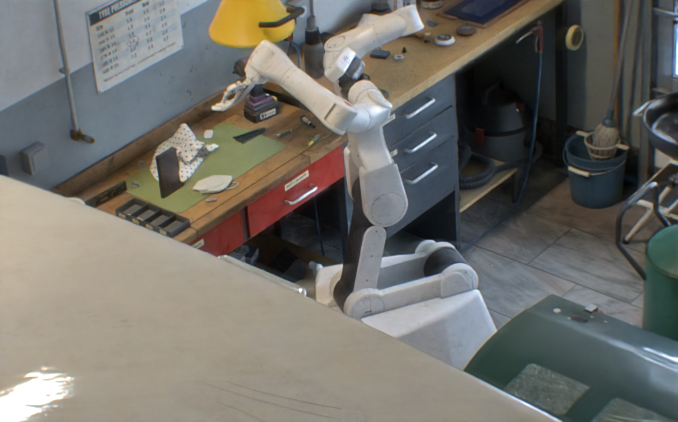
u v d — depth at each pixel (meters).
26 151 5.806
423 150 6.695
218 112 6.526
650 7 6.895
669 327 5.867
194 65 6.385
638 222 6.998
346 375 2.286
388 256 7.141
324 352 2.334
